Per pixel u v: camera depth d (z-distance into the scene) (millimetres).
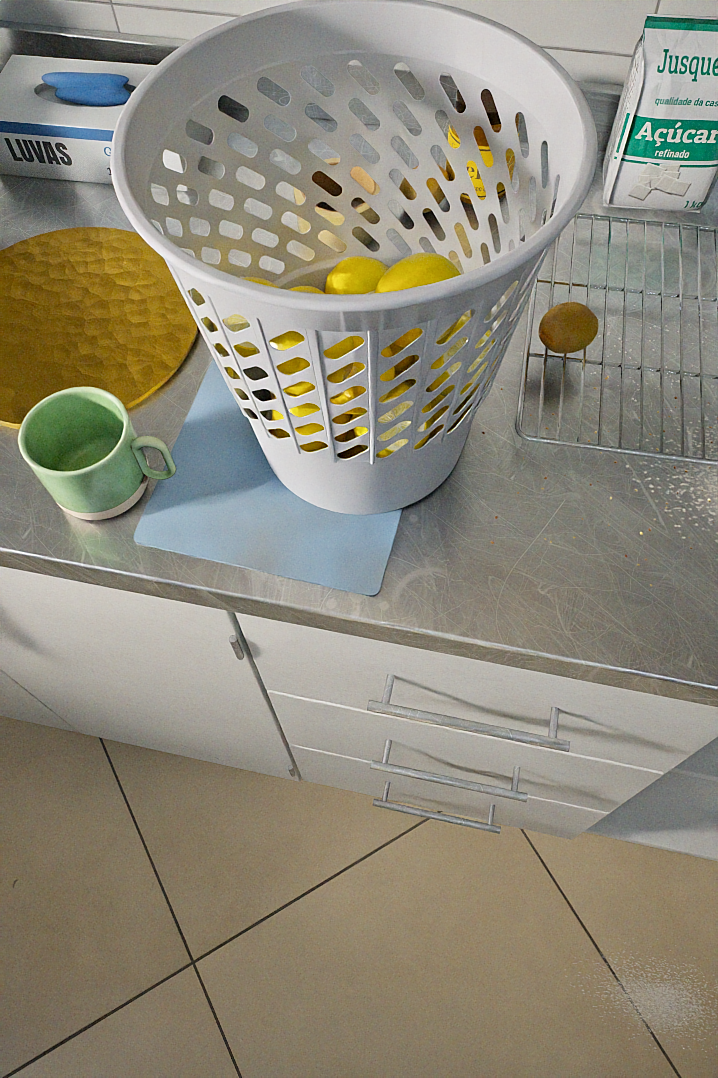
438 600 659
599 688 692
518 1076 1250
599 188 894
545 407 751
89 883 1399
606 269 834
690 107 768
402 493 668
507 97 542
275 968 1329
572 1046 1267
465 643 646
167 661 907
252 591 667
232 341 494
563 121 500
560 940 1339
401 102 925
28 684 1166
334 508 689
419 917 1361
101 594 759
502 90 543
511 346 787
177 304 814
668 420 740
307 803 1455
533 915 1358
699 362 772
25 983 1328
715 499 698
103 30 946
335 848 1417
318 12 545
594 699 718
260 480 716
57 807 1462
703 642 636
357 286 655
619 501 700
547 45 853
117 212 895
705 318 799
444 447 631
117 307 814
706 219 866
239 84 558
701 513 692
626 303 785
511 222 587
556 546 680
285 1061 1267
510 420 744
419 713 756
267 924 1361
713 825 1307
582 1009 1291
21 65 914
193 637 812
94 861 1416
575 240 829
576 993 1302
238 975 1326
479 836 1421
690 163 817
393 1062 1263
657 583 661
